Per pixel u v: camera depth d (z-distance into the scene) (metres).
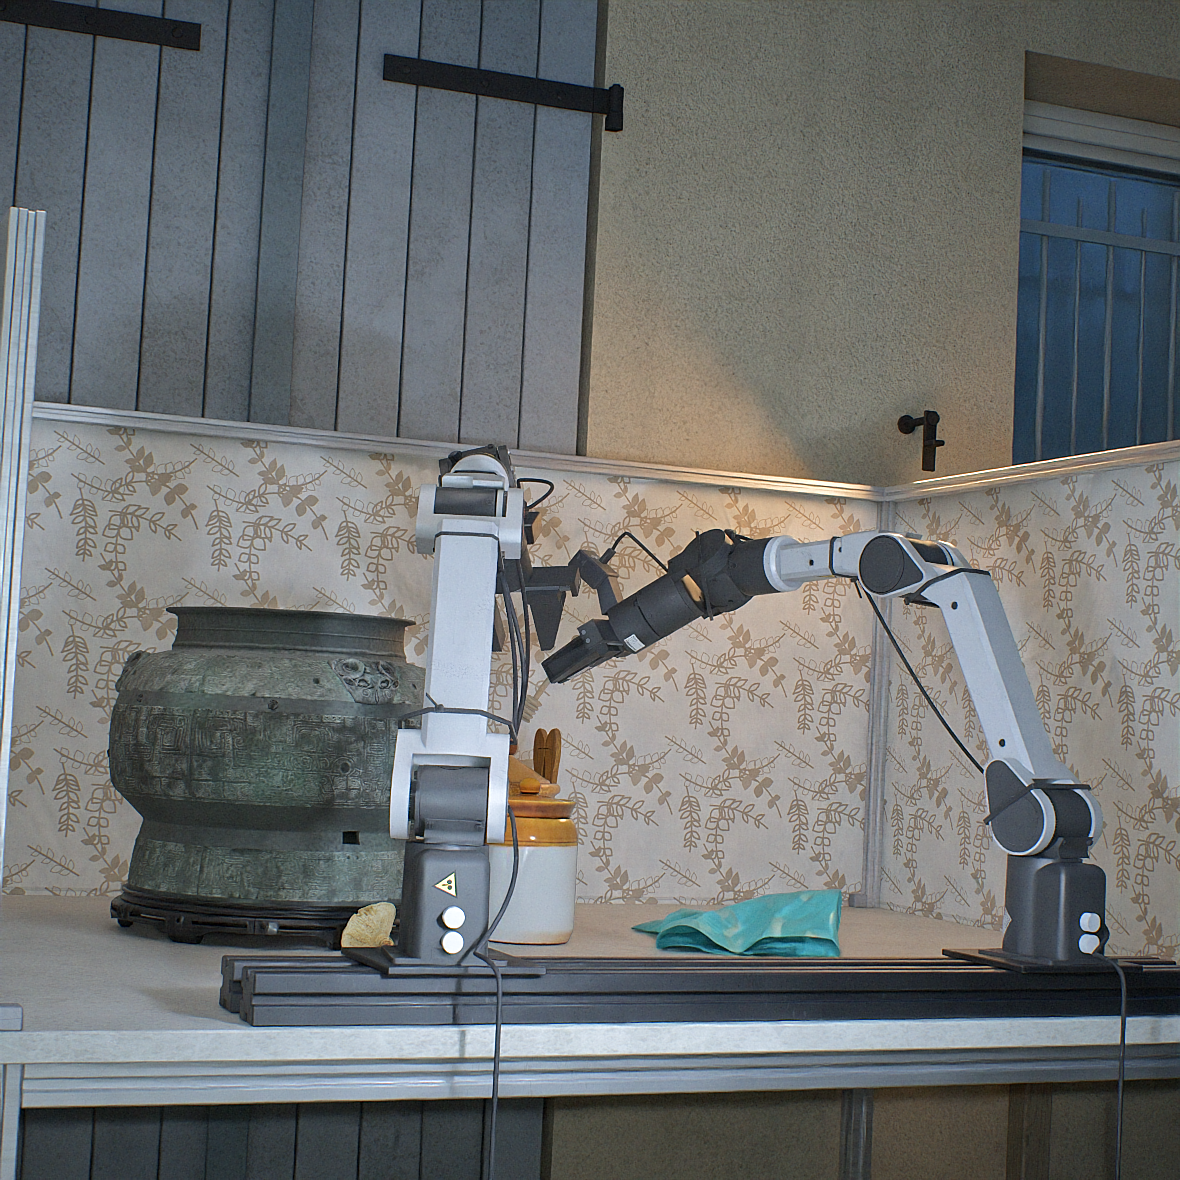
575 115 2.844
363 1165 2.679
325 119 2.717
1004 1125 3.019
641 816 2.773
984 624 1.928
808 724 2.876
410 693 2.115
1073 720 2.506
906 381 3.010
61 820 2.480
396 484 2.658
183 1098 1.517
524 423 2.799
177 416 2.533
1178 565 2.344
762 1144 2.880
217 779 2.033
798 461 2.942
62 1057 1.475
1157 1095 3.116
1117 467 2.438
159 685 2.082
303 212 2.702
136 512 2.528
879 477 2.987
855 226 2.990
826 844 2.879
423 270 2.757
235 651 2.098
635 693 2.776
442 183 2.771
